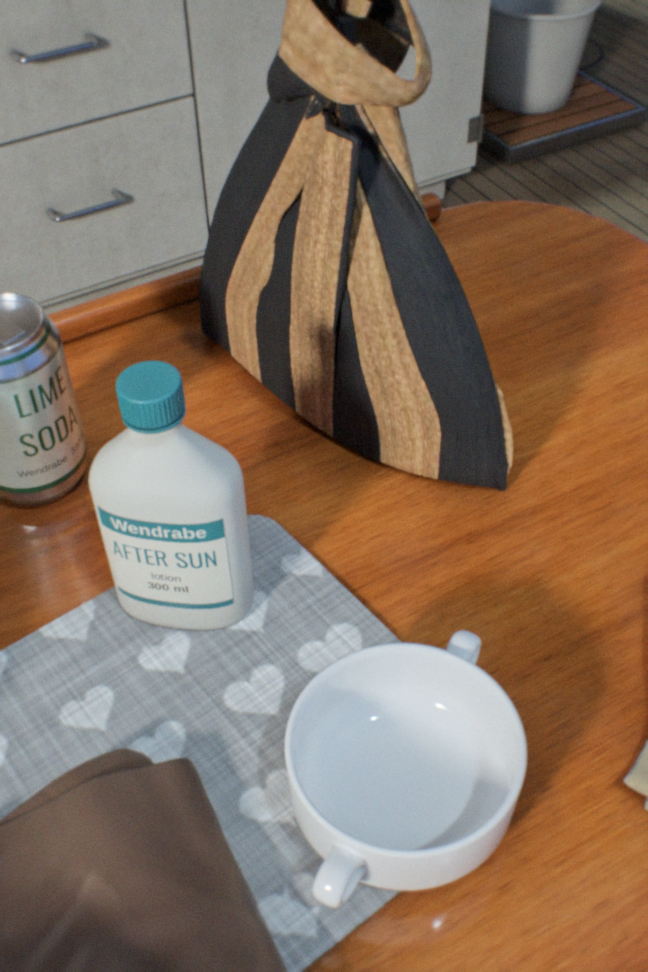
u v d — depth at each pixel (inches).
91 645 21.94
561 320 29.91
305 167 21.87
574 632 22.16
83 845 17.81
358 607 22.57
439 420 23.84
